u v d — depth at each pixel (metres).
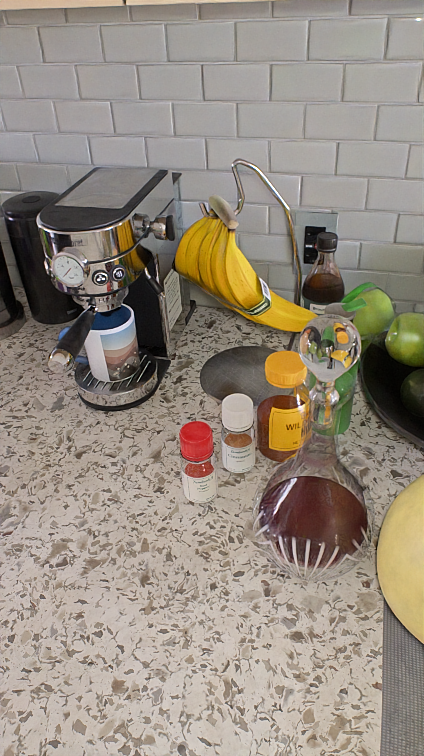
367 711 0.510
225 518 0.687
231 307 0.805
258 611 0.590
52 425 0.837
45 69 0.887
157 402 0.867
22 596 0.618
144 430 0.819
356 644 0.558
